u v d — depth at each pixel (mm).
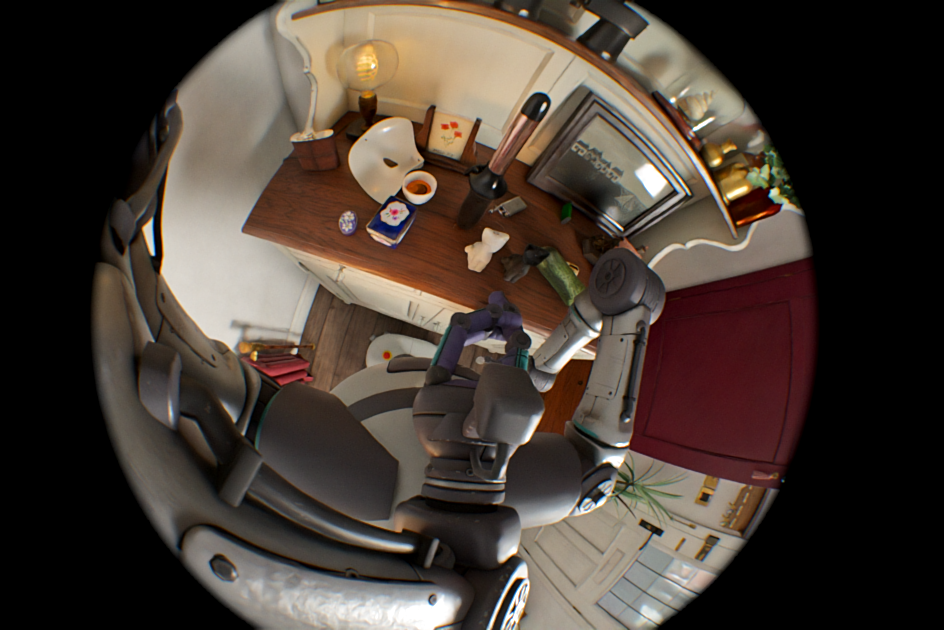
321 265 530
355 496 118
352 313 1307
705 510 284
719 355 441
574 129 305
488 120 389
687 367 585
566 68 191
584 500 166
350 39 165
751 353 288
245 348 544
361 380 186
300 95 330
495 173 256
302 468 113
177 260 247
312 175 365
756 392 227
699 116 86
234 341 599
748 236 152
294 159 355
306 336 1227
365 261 383
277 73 209
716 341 468
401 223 362
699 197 273
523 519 143
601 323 248
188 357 56
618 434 177
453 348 115
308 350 1222
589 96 221
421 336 1388
